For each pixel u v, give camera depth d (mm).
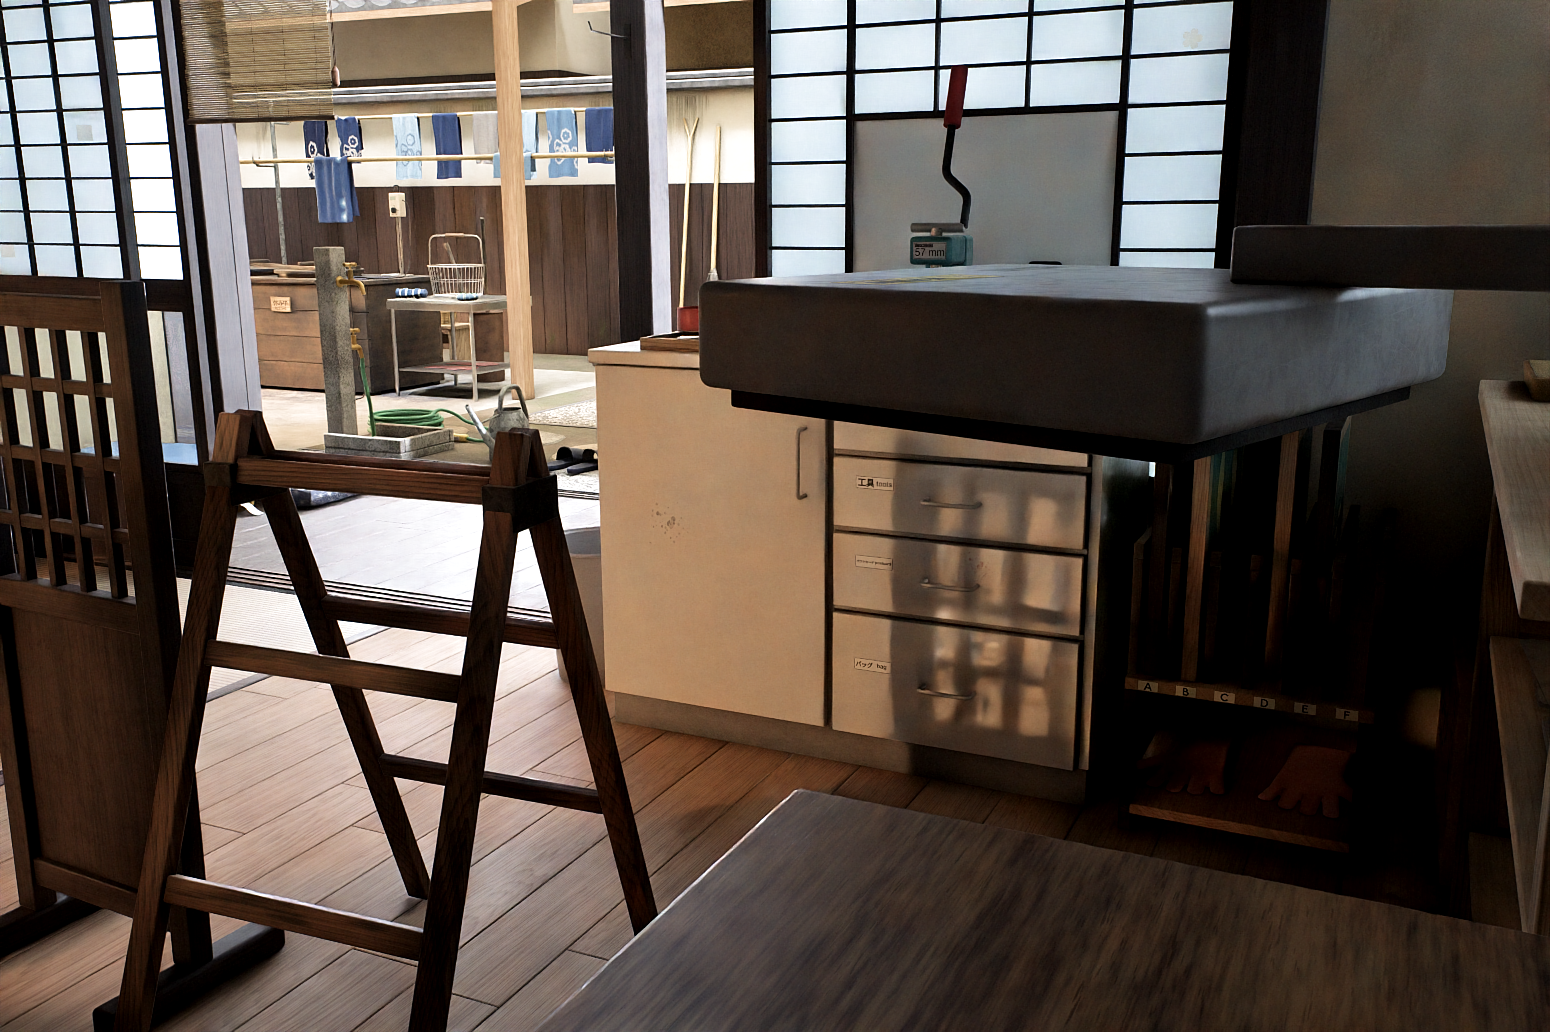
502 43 6865
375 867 2114
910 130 2720
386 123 9773
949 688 2342
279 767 2495
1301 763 2351
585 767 2482
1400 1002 338
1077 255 2628
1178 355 598
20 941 1897
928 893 390
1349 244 683
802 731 2519
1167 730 2515
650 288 4351
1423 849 2160
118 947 1897
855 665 2412
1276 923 374
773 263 2914
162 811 1553
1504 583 1807
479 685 1425
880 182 2768
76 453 1694
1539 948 363
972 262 2545
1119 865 406
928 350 691
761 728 2556
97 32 3582
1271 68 2376
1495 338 2317
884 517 2331
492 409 6922
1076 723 2268
